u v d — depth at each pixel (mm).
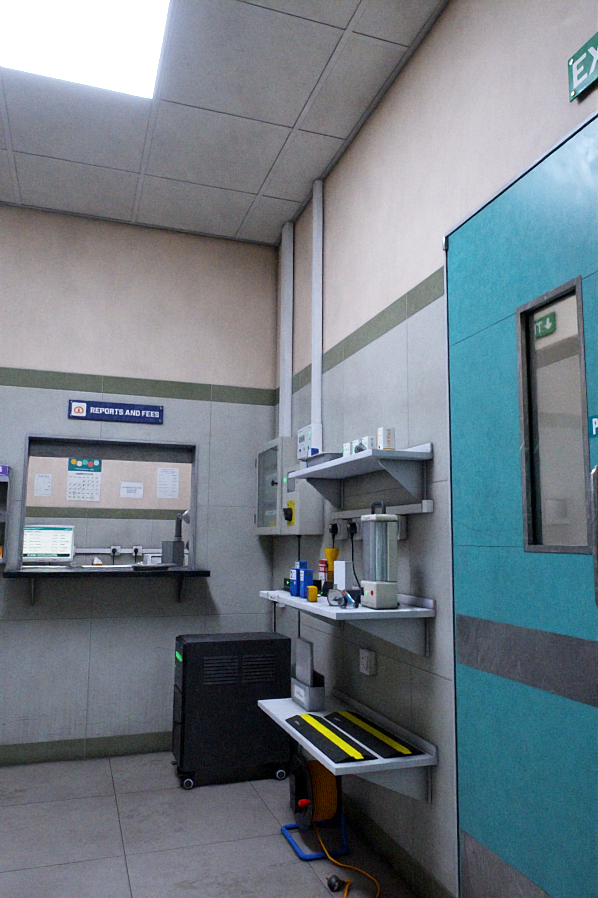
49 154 3133
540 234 1702
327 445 3080
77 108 2796
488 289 1910
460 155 2104
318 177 3310
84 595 3486
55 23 2326
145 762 3345
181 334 3828
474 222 1997
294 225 3775
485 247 1935
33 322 3574
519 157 1812
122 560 6305
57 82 2637
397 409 2419
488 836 1780
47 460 6203
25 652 3364
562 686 1542
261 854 2377
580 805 1472
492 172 1931
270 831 2566
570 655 1523
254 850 2408
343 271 3016
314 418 3165
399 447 2389
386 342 2536
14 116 2853
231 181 3354
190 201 3556
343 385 2930
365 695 2554
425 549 2176
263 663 3140
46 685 3377
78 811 2737
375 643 2494
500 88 1914
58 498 6193
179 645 3140
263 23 2327
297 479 3091
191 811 2748
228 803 2835
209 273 3927
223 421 3840
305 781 2437
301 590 2478
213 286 3925
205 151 3097
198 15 2294
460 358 2033
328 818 2462
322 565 2963
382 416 2536
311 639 3151
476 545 1902
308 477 2836
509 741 1717
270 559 3831
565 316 3659
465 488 1970
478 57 2034
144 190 3448
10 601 3370
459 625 1961
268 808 2786
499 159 1901
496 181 1910
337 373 3006
